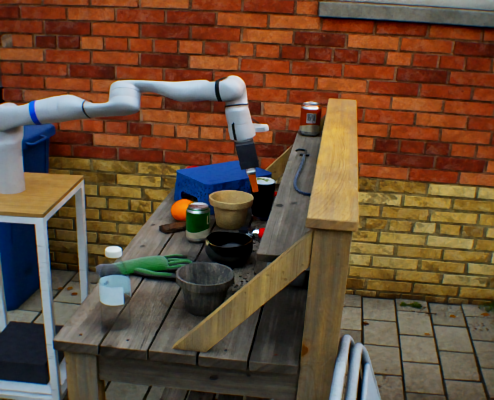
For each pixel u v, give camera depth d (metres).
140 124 3.354
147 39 3.191
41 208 2.174
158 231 2.093
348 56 3.102
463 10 2.933
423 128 3.188
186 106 3.291
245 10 3.077
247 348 1.481
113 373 1.518
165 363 1.488
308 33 3.084
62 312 3.275
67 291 3.483
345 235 1.307
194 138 3.356
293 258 1.344
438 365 2.955
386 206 3.368
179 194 2.336
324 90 3.184
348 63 3.121
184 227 2.101
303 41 3.101
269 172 2.356
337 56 3.108
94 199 3.547
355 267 3.513
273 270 1.360
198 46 3.169
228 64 3.185
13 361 2.449
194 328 1.449
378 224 3.407
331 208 1.341
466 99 3.108
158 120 3.337
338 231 1.305
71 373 1.523
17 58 3.298
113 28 3.183
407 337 3.179
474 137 3.174
